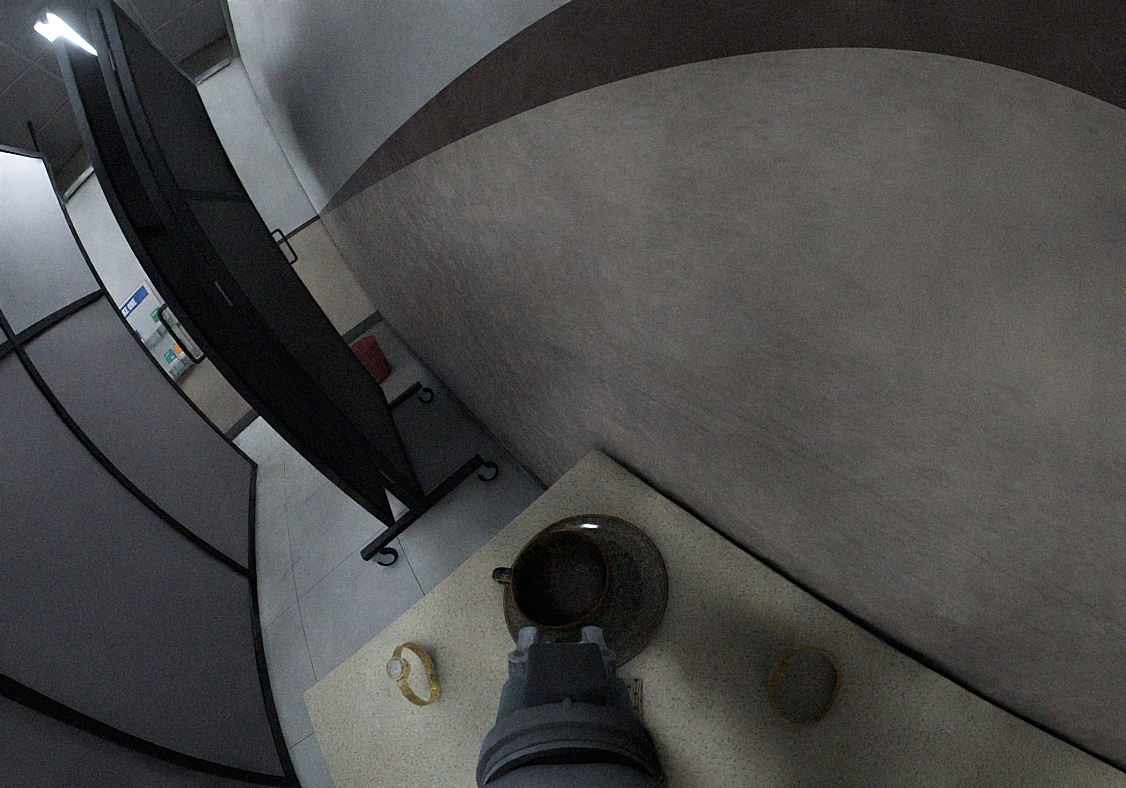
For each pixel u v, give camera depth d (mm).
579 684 112
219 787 329
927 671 175
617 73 120
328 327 1443
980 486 102
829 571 231
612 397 335
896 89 60
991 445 91
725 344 182
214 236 608
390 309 1796
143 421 1115
